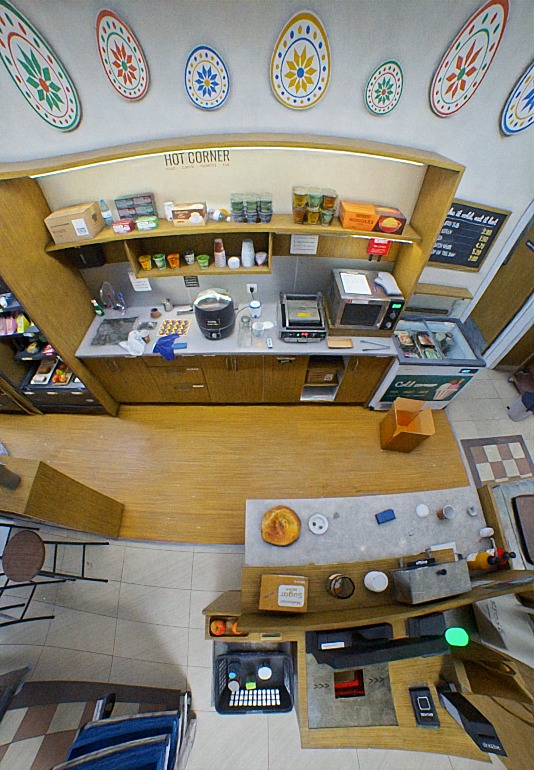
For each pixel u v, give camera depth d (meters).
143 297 2.348
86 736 1.142
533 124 1.202
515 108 1.138
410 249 1.799
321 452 2.592
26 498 1.178
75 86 1.086
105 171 1.436
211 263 1.978
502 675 0.985
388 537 1.351
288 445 2.634
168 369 2.328
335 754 1.279
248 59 1.032
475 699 1.224
